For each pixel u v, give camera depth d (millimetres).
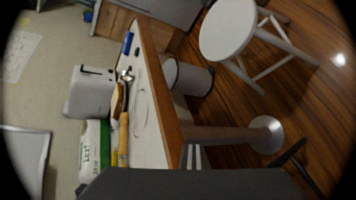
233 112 1057
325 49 648
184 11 1439
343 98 570
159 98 324
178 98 1393
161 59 1711
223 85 1165
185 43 1700
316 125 650
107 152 635
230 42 570
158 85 352
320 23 670
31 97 758
